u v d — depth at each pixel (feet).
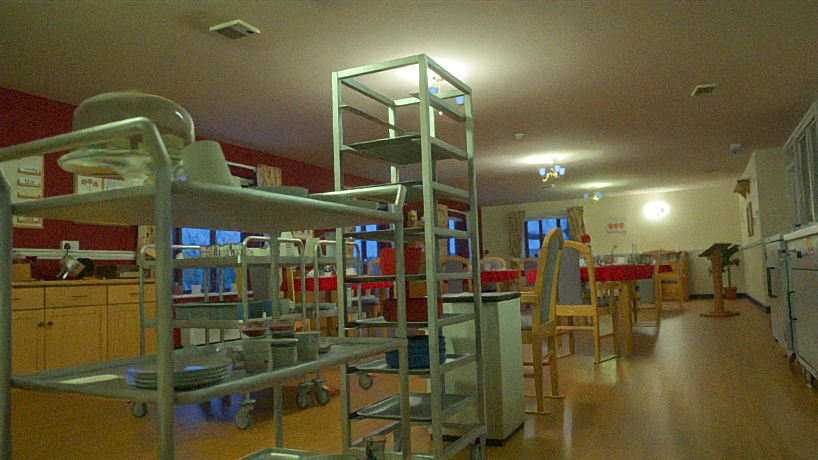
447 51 14.336
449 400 7.714
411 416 6.914
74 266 15.617
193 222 4.763
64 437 9.634
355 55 14.372
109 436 9.649
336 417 10.570
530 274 17.701
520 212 47.180
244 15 11.922
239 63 14.573
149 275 17.685
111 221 4.454
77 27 12.066
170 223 3.126
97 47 13.151
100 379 3.947
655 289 24.127
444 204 42.115
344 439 6.884
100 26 12.081
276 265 6.143
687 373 13.412
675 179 37.171
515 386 9.043
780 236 12.248
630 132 23.677
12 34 12.211
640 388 12.012
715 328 22.373
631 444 8.236
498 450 8.245
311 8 11.745
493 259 31.255
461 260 26.301
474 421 8.588
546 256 10.334
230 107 18.255
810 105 20.304
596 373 13.963
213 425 10.243
